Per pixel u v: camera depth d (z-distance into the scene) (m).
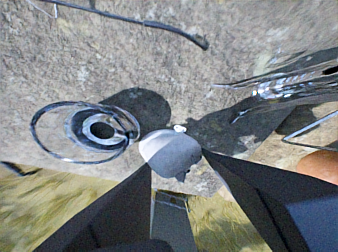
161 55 0.085
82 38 0.077
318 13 0.083
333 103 0.113
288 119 0.131
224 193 0.165
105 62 0.083
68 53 0.079
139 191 0.071
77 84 0.087
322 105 0.113
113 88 0.091
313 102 0.054
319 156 0.127
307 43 0.090
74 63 0.082
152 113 0.101
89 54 0.081
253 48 0.088
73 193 0.935
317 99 0.053
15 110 0.091
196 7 0.076
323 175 0.116
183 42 0.083
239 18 0.080
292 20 0.083
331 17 0.085
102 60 0.083
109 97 0.093
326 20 0.085
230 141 0.120
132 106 0.097
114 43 0.080
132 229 0.052
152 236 0.609
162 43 0.082
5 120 0.093
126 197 0.058
